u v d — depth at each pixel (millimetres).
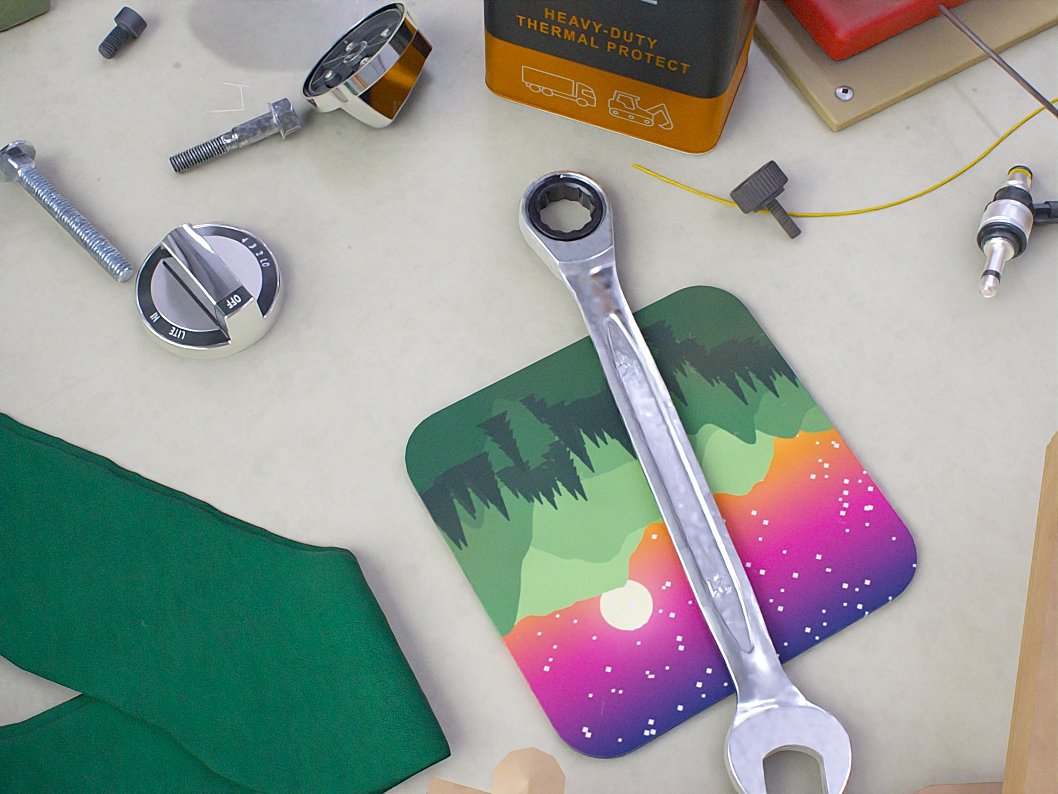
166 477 567
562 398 580
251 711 519
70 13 668
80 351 591
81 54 658
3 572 544
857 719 528
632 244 616
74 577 543
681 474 560
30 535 551
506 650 538
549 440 572
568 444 571
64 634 534
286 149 636
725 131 642
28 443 569
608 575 547
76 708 524
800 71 647
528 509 559
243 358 590
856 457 573
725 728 526
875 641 541
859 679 534
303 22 667
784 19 660
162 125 641
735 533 555
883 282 609
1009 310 603
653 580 547
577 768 519
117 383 585
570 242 601
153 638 532
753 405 579
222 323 579
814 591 545
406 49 635
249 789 509
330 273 608
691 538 548
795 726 514
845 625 540
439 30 665
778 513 559
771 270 611
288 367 589
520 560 550
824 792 510
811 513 559
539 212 616
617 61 598
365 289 605
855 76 646
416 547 555
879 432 578
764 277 609
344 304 602
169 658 527
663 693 528
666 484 558
